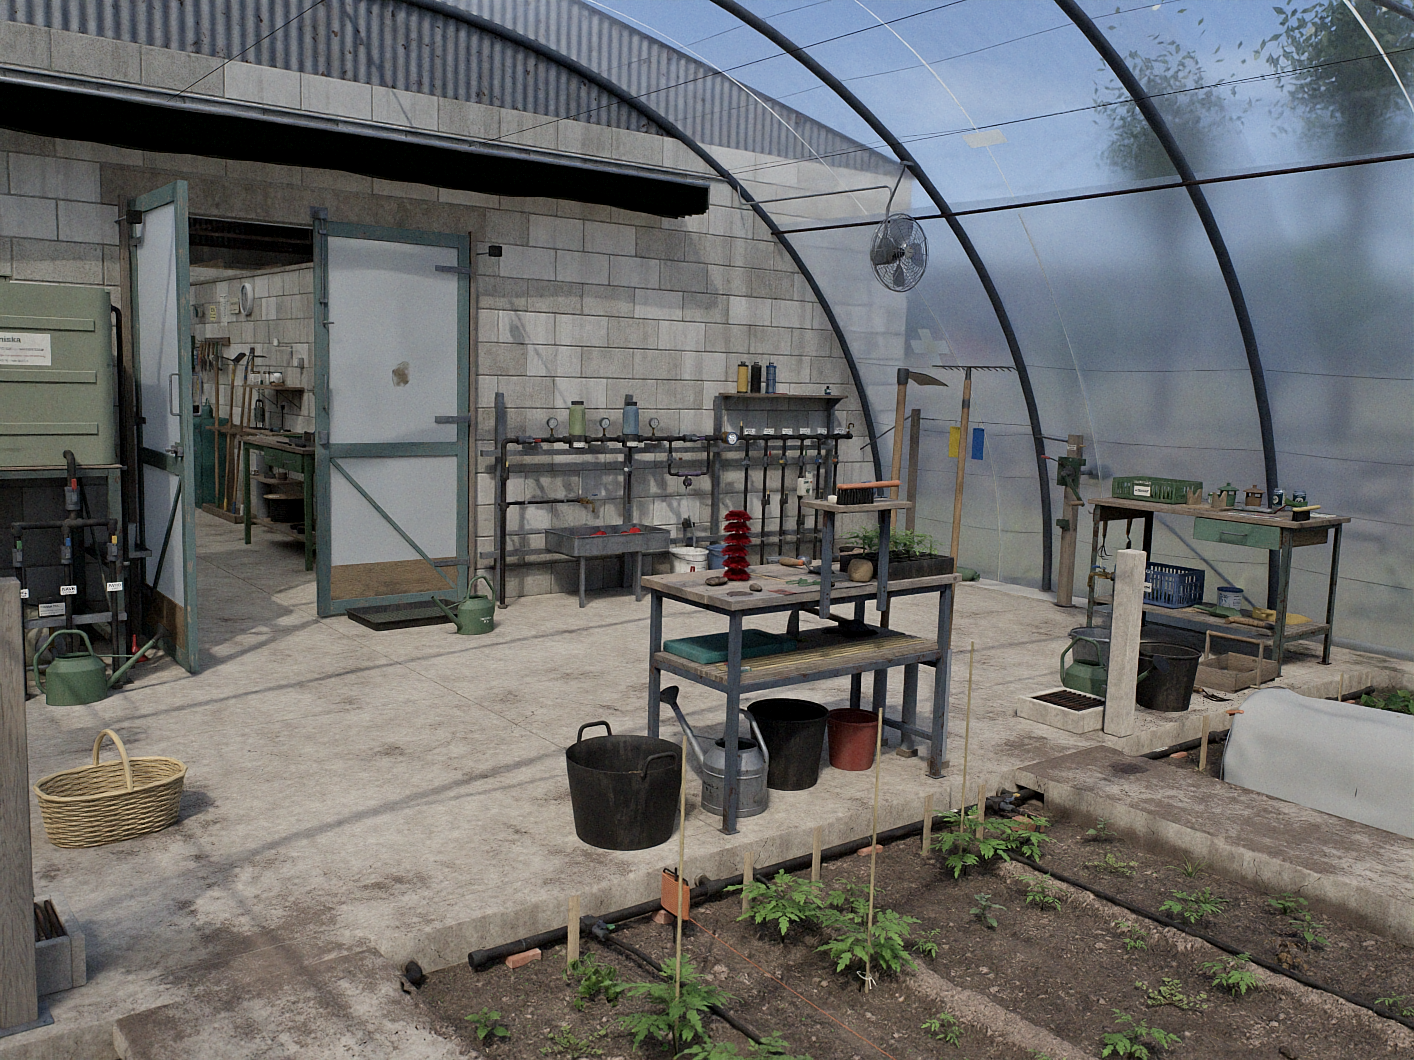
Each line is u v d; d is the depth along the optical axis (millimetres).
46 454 5028
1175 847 4001
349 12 6548
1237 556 7183
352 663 5789
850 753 4410
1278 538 6011
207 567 8321
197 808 3867
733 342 8408
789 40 6353
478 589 7416
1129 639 4895
